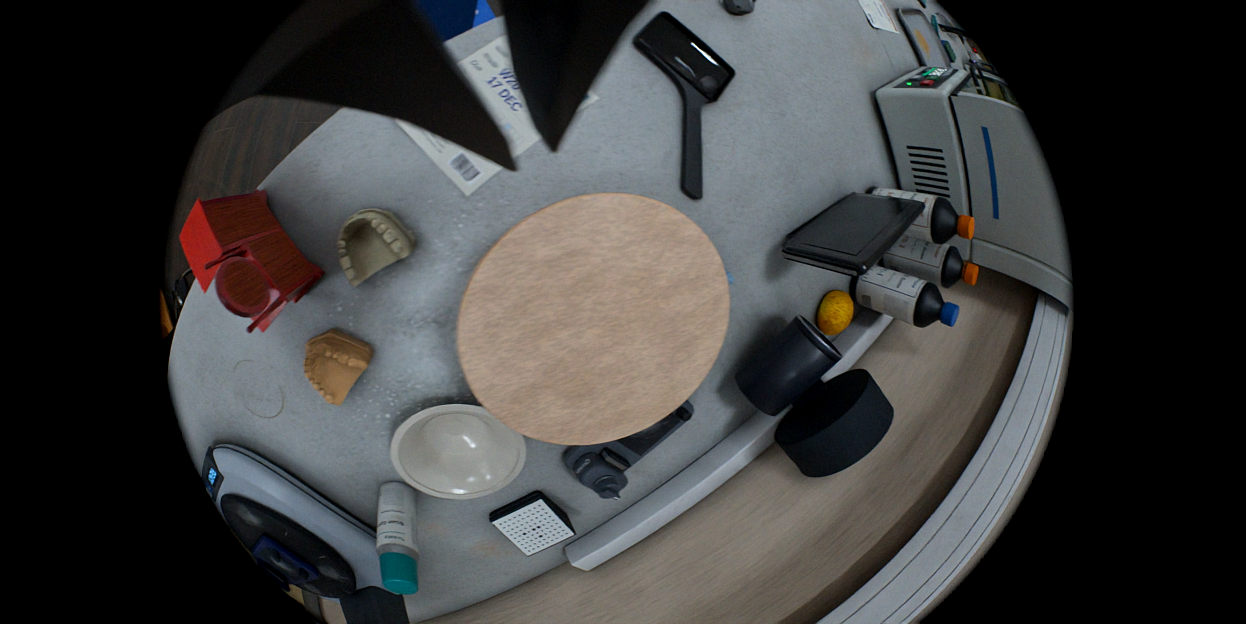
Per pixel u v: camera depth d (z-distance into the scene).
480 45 0.251
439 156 0.274
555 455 0.417
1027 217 0.276
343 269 0.247
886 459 0.395
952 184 0.400
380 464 0.335
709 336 0.280
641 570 0.444
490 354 0.219
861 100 0.430
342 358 0.263
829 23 0.366
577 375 0.247
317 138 0.223
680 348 0.273
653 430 0.434
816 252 0.374
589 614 0.404
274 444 0.274
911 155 0.442
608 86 0.306
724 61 0.324
